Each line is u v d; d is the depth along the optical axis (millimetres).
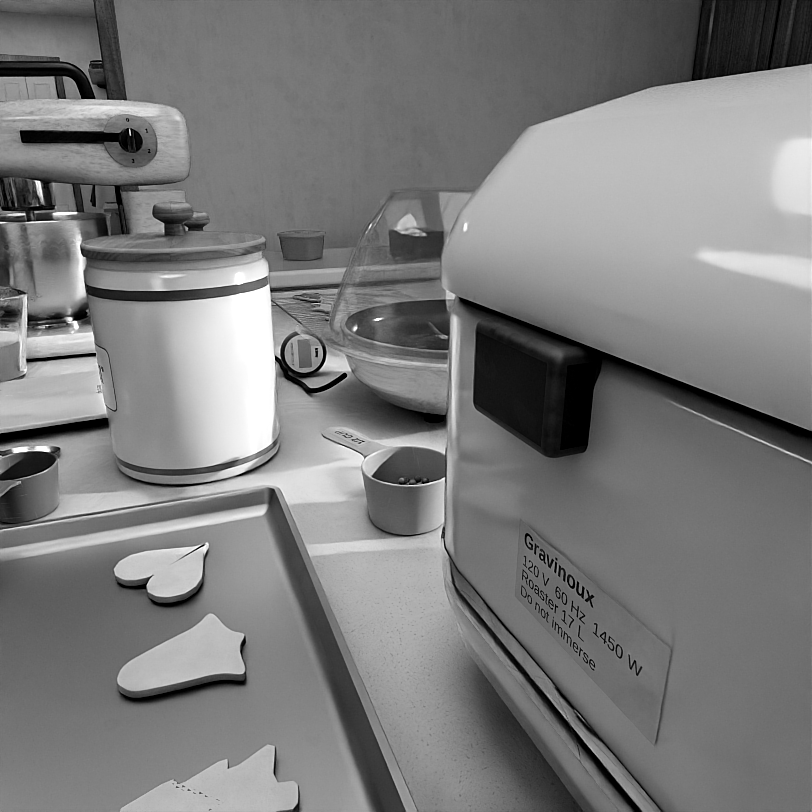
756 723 152
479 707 332
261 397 577
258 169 2496
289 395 783
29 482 491
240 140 2440
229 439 559
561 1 2743
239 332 540
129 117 906
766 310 135
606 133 210
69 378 787
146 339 513
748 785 157
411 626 391
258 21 2339
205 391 536
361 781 290
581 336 187
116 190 3030
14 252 869
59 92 6082
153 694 335
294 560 437
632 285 169
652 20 2931
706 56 2990
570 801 283
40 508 506
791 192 142
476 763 301
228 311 528
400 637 382
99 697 337
